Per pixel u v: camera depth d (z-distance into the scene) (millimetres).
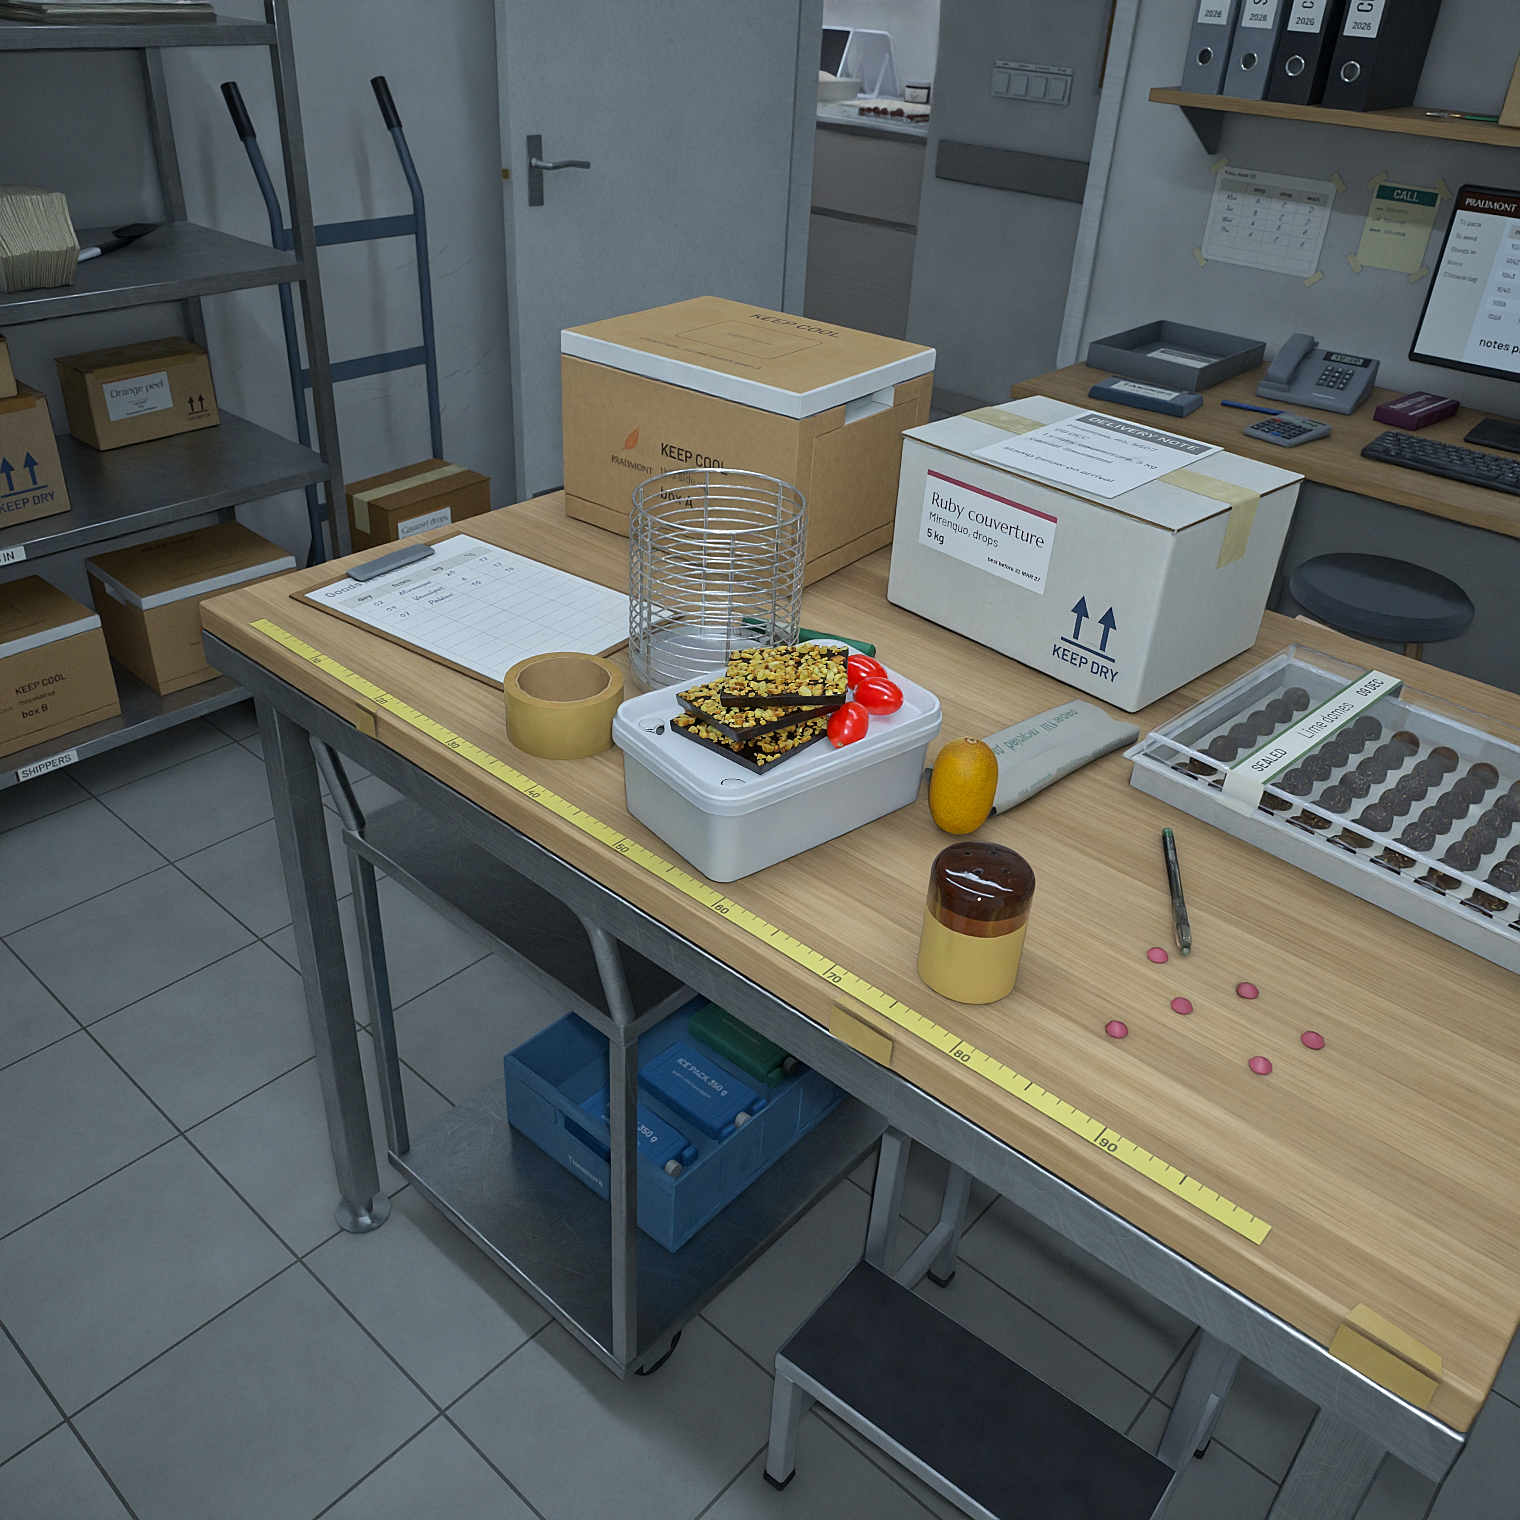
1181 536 1087
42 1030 2007
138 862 2373
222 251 2415
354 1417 1513
